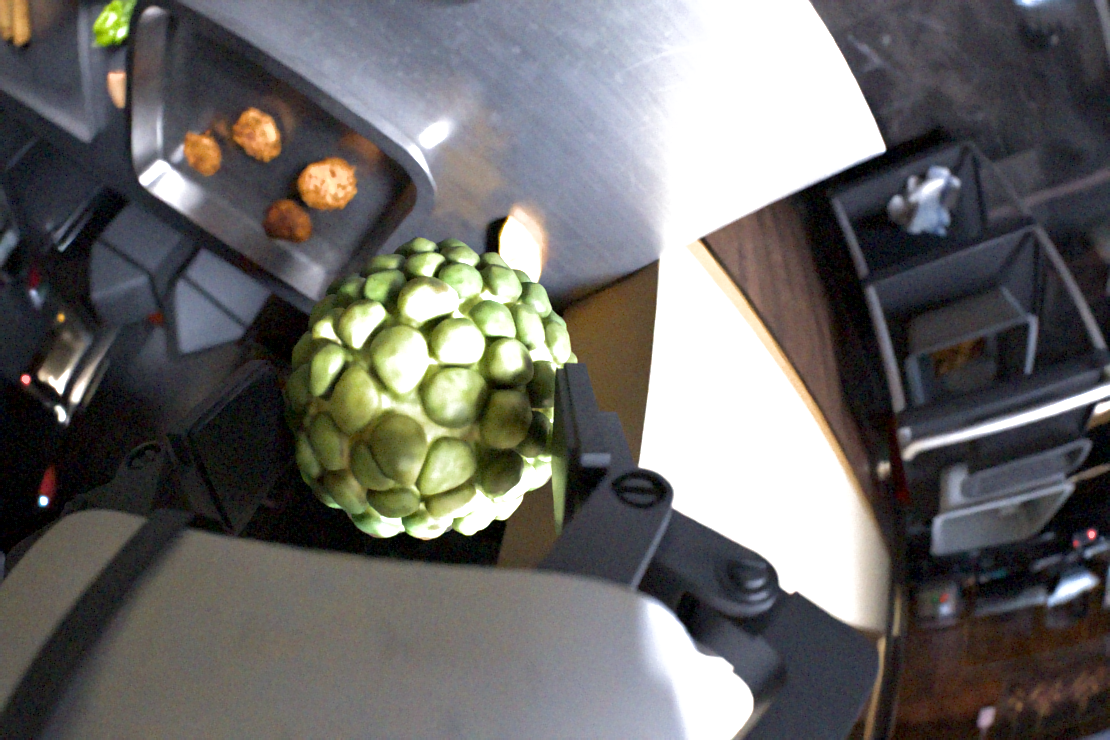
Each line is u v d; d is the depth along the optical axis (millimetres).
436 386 86
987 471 438
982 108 551
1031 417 341
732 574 54
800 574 410
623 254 331
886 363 652
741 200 256
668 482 66
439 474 86
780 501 397
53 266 912
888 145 823
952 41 458
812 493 492
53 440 1363
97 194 1002
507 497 116
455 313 104
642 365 288
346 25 192
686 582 56
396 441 80
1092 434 1079
